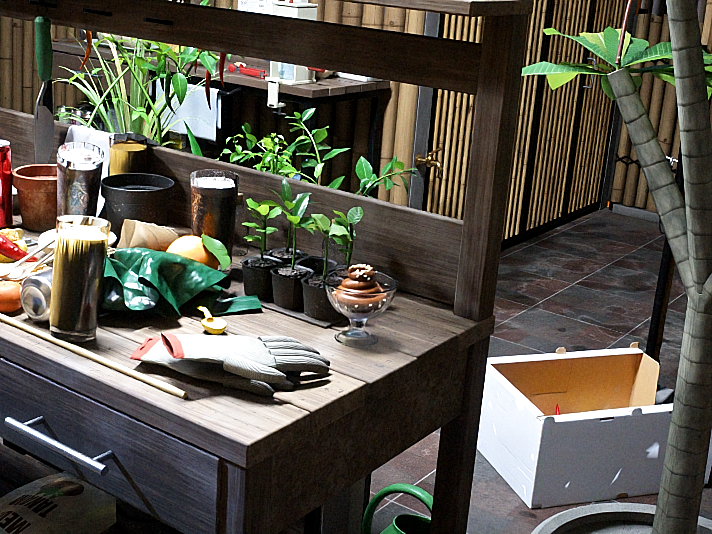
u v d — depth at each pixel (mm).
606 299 4218
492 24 1346
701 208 1450
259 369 1157
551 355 2939
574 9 4776
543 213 5041
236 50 1641
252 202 1451
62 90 4975
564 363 2976
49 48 1867
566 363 2979
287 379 1207
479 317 1458
